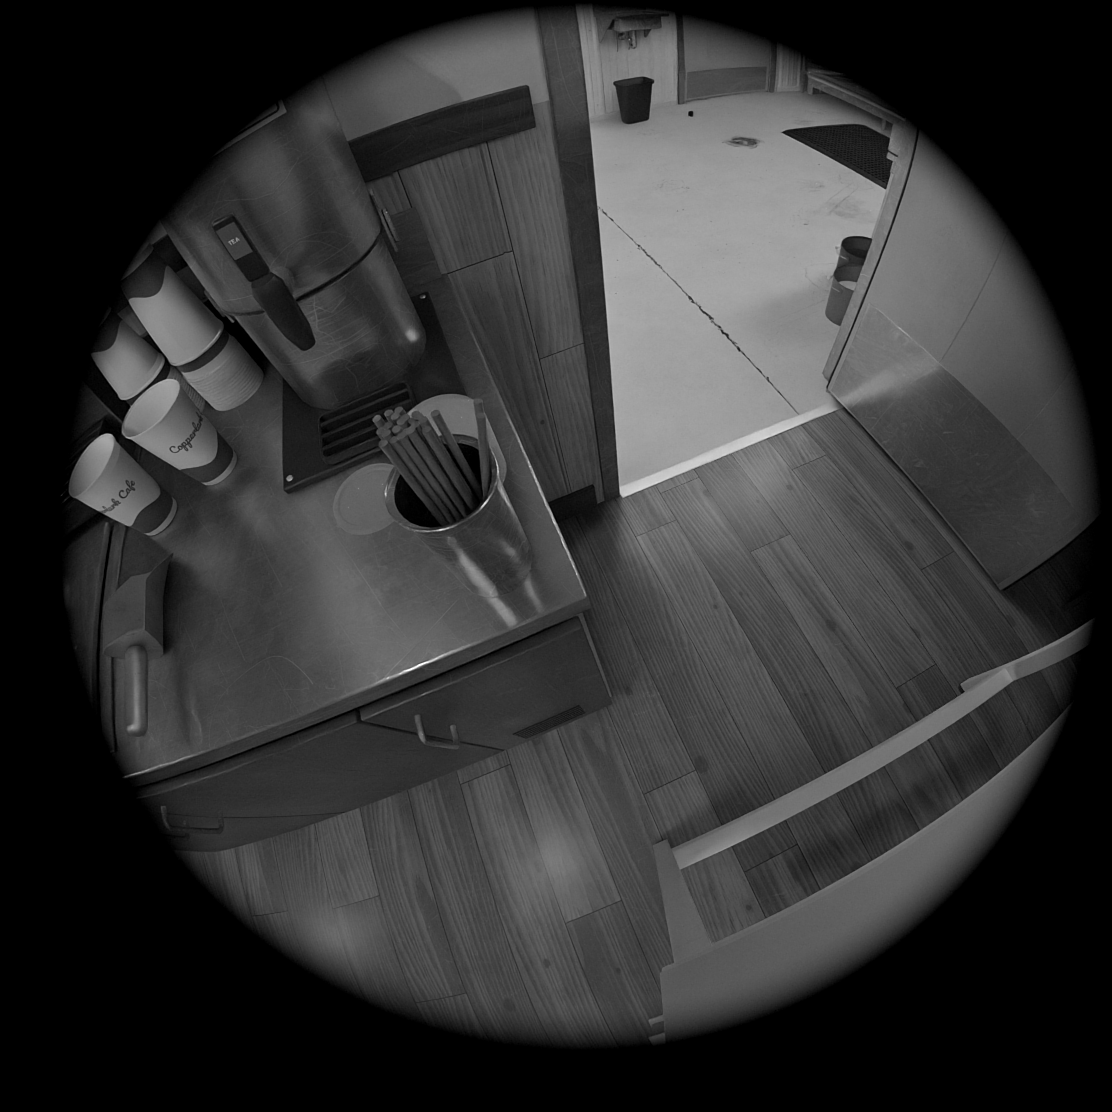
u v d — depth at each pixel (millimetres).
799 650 1249
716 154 2826
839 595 1309
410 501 370
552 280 848
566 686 773
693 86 3351
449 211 678
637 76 3166
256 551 513
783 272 2082
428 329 658
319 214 408
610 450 1333
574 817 1114
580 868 1054
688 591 1372
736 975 260
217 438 554
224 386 622
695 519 1489
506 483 517
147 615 430
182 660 454
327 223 420
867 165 2624
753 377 1764
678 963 333
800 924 297
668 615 1343
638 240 2342
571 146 652
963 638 1196
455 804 1157
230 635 462
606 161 2918
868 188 2460
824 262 2097
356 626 452
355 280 484
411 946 991
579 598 440
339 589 475
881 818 1017
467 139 592
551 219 751
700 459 1599
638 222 2439
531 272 819
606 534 1500
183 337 543
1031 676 1108
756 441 1609
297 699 420
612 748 1186
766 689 1210
